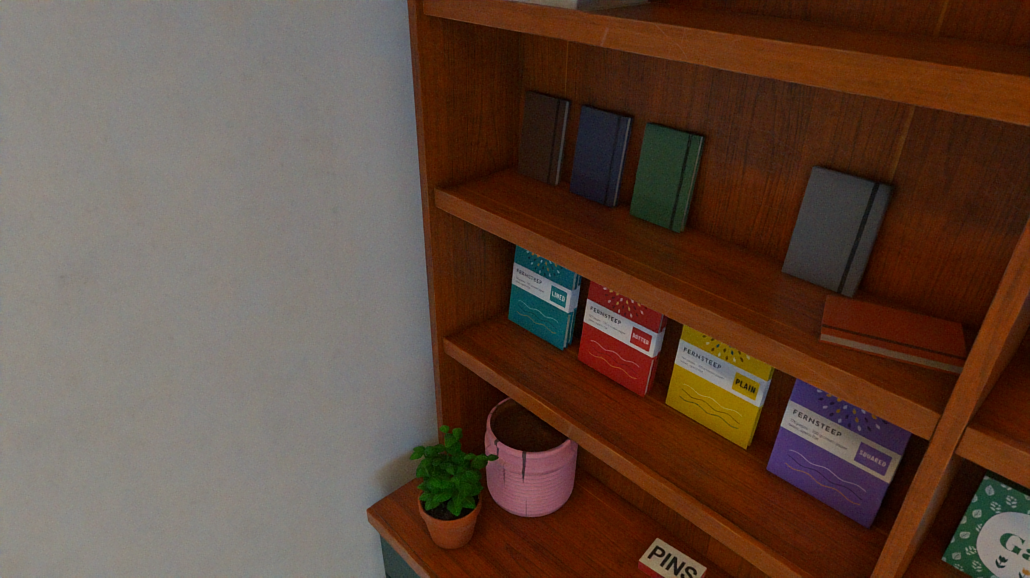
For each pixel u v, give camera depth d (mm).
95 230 845
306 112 986
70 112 779
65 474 936
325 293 1133
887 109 730
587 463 1374
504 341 1240
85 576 1017
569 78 1045
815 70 583
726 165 898
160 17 807
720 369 995
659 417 1061
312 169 1028
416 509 1296
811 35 671
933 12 668
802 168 823
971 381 577
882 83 548
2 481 881
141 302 920
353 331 1209
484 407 1412
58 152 786
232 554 1206
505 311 1332
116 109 811
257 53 904
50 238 814
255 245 1009
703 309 767
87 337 888
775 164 846
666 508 1241
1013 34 628
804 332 739
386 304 1240
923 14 675
